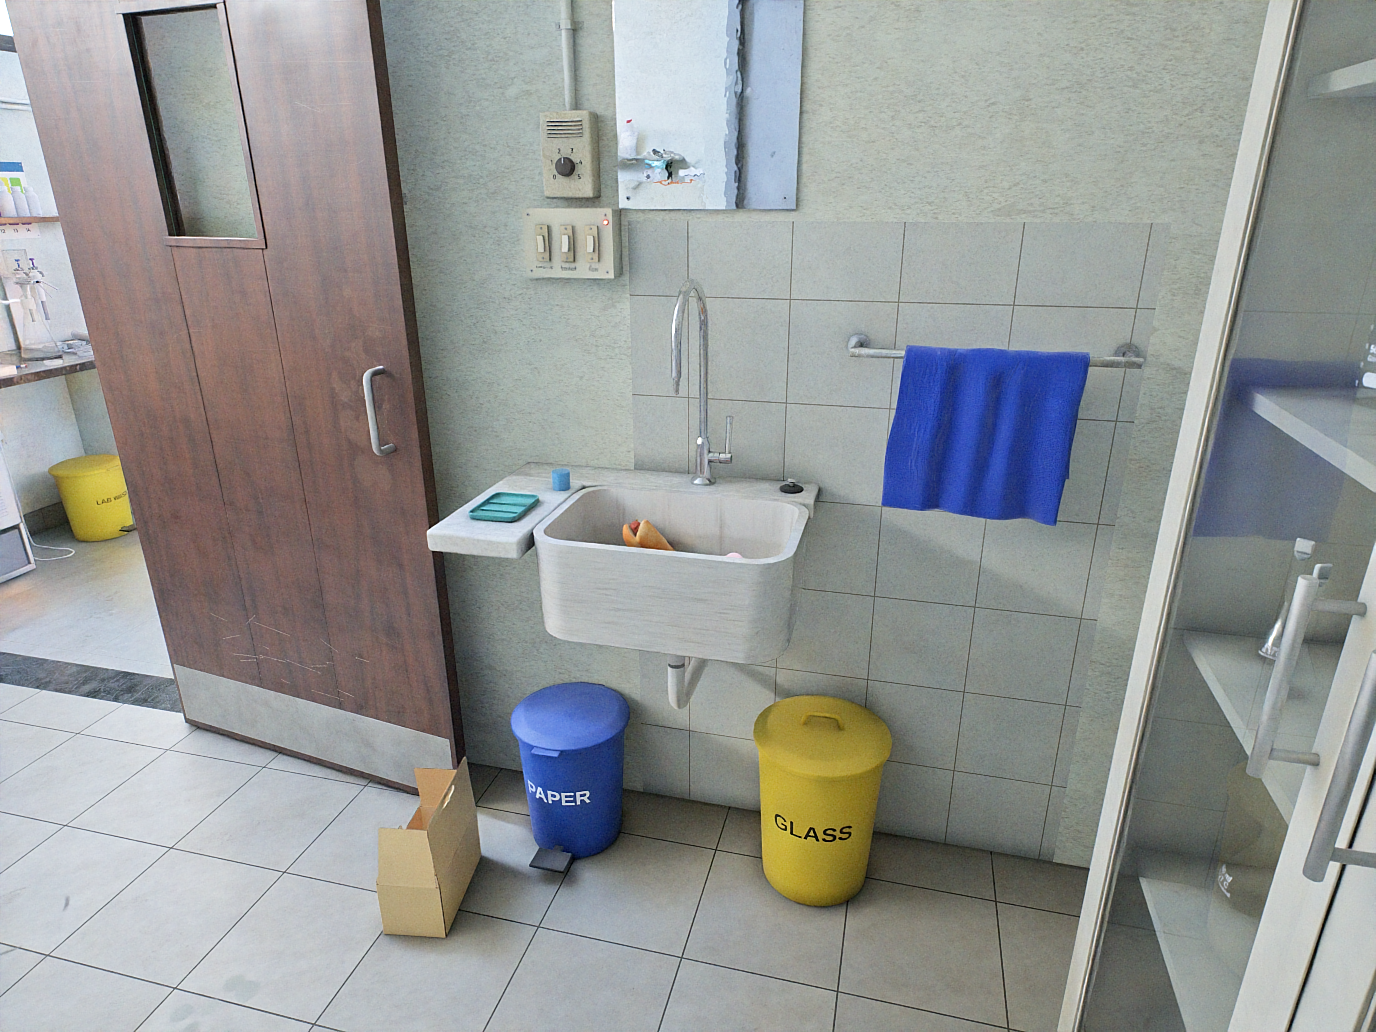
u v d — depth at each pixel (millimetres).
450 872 1725
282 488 1932
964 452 1535
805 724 1758
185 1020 1544
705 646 1439
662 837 1974
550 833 1891
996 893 1814
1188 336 1476
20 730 2378
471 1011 1558
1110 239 1455
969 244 1512
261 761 2243
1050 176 1446
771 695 1934
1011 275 1512
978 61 1415
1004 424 1505
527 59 1594
